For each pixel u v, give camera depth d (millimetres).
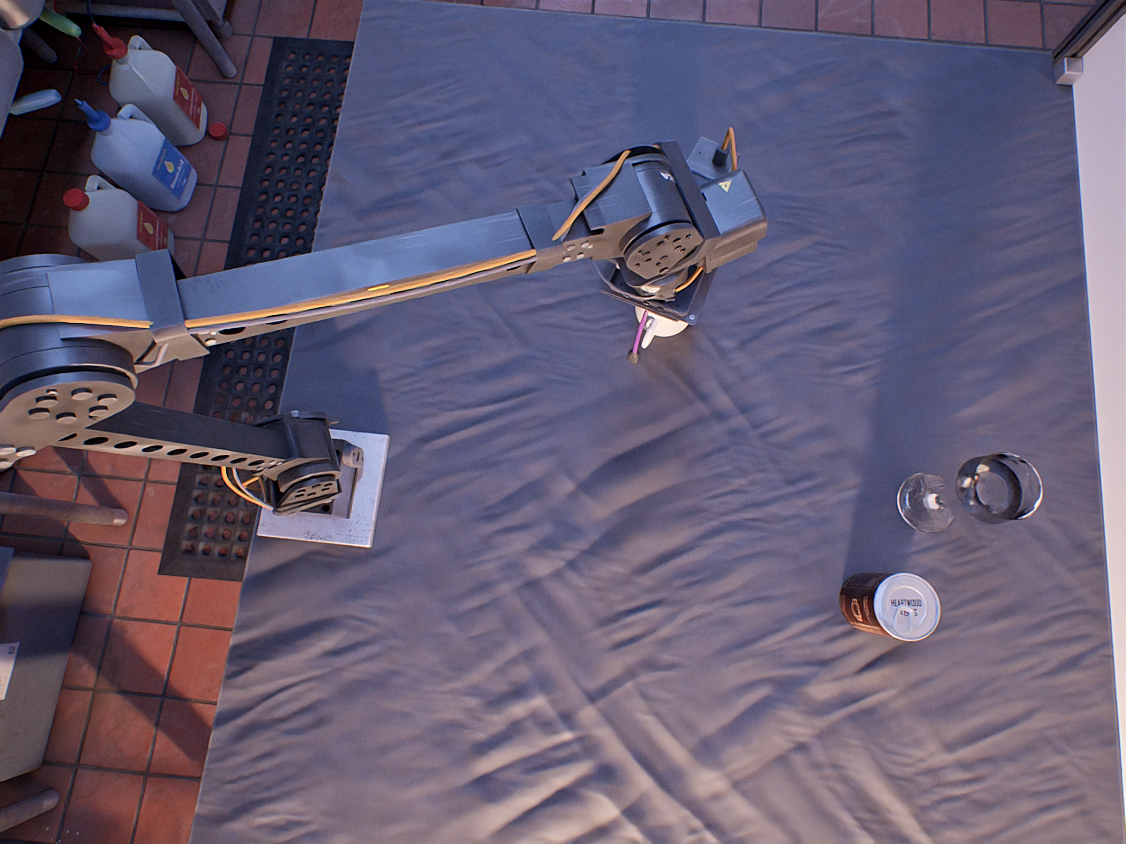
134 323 394
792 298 1012
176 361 1747
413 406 978
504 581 921
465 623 909
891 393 977
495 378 986
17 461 1690
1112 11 987
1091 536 930
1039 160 1061
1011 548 927
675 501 944
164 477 1679
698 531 935
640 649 900
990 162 1061
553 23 1125
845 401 975
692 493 947
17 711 1436
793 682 890
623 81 1099
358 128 1082
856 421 968
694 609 911
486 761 870
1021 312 1004
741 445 962
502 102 1091
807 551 928
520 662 897
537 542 933
